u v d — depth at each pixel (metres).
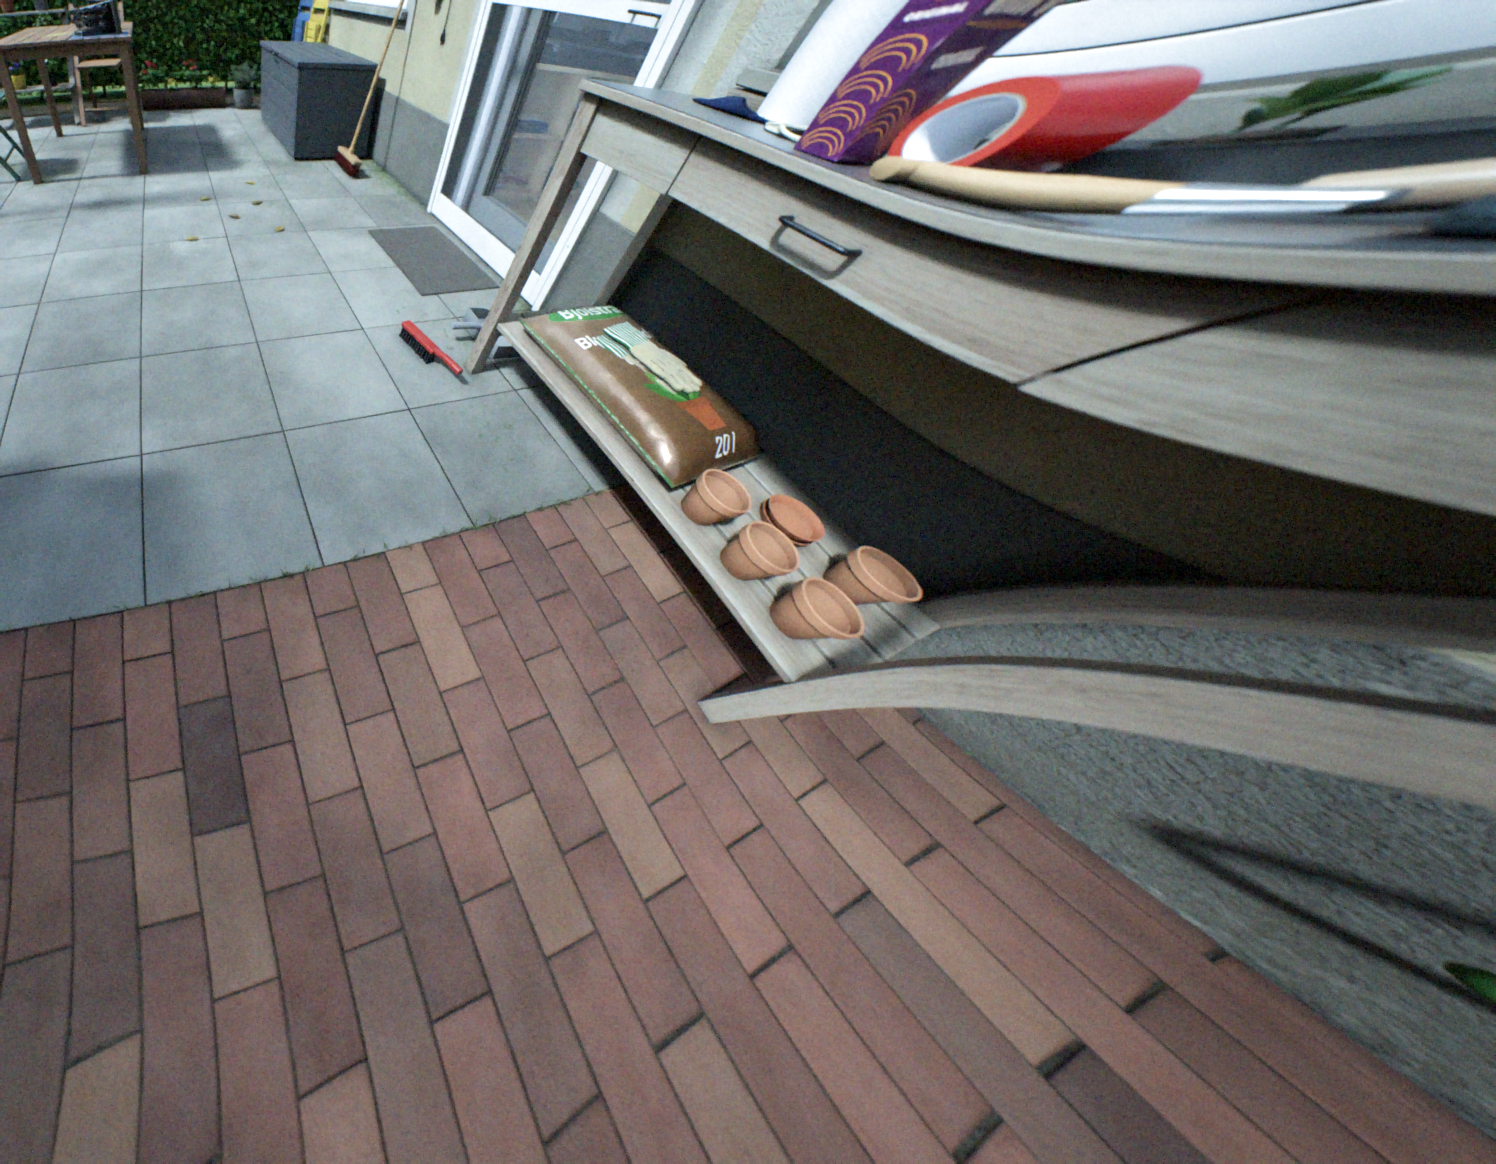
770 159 0.526
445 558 0.951
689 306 1.107
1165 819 0.573
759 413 0.964
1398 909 0.517
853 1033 0.478
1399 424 0.293
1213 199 0.322
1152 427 0.331
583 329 1.069
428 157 2.254
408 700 0.750
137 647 0.790
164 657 0.782
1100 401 0.343
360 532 0.989
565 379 1.080
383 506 1.040
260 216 2.152
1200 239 0.307
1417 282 0.277
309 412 1.244
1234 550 0.508
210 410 1.229
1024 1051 0.495
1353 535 0.478
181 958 0.489
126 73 2.120
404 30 2.247
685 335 1.130
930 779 0.646
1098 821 0.604
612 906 0.535
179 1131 0.402
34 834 0.572
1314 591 0.464
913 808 0.618
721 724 0.707
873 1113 0.451
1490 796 0.303
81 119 3.249
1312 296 0.298
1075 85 0.390
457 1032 0.452
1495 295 0.271
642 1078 0.441
